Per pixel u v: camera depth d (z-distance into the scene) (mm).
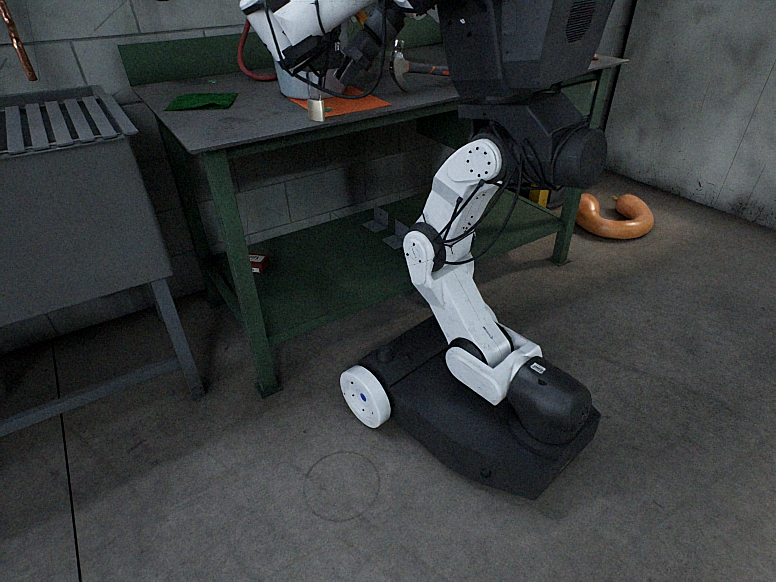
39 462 1492
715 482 1396
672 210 2745
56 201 1152
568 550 1248
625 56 2893
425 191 2641
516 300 2099
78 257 1236
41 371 1806
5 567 1248
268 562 1237
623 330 1929
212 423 1594
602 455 1471
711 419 1574
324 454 1489
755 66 2390
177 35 1685
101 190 1191
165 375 1775
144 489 1409
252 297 1468
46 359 1857
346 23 1395
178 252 2057
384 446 1508
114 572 1229
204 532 1303
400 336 1633
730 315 1993
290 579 1204
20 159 1078
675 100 2740
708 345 1852
